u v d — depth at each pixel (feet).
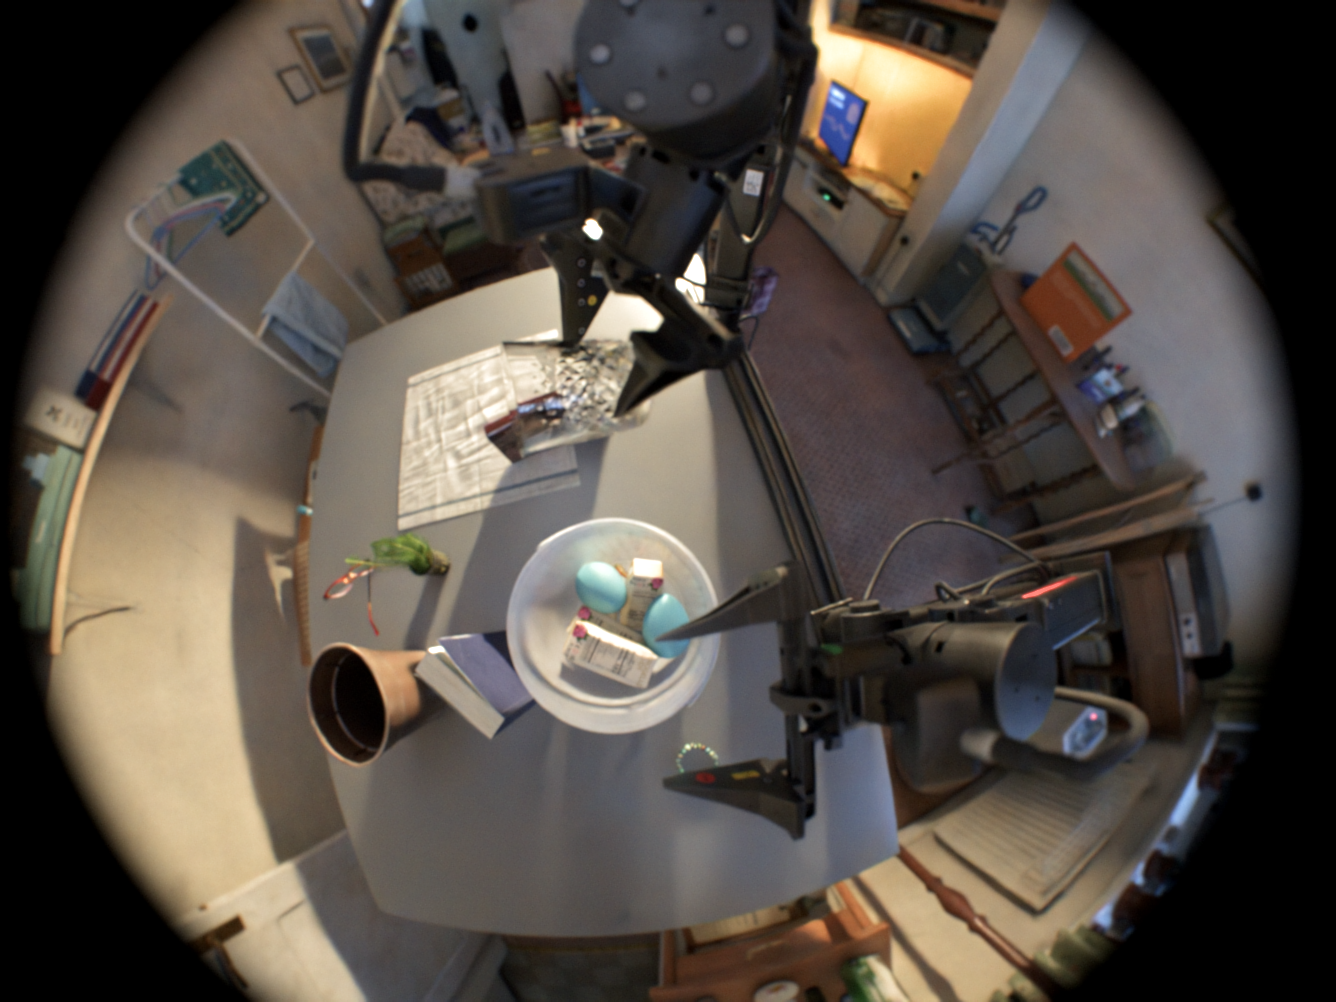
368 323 4.684
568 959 2.319
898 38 1.947
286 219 2.488
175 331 1.293
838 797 1.179
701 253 4.150
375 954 0.989
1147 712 1.350
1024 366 3.728
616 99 0.207
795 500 1.644
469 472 1.766
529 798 1.239
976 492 4.249
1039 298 2.191
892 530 4.144
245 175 1.277
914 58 2.374
